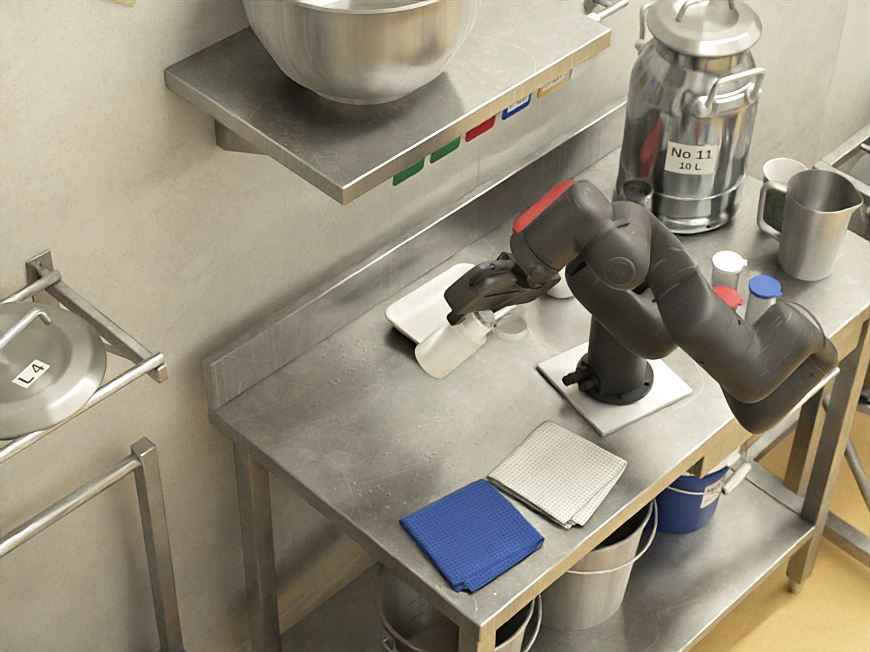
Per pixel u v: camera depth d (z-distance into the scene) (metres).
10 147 2.167
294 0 2.067
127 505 2.734
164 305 2.550
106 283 2.430
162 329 2.575
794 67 3.722
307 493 2.559
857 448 3.862
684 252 2.305
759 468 3.696
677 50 2.765
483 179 3.025
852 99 4.040
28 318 2.144
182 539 2.898
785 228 2.881
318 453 2.598
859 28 3.868
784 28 3.593
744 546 3.334
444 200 2.966
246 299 2.691
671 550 3.323
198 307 2.612
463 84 2.283
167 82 2.304
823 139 4.033
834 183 2.890
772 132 3.807
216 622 3.115
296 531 3.161
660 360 2.751
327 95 2.248
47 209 2.270
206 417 2.772
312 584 3.306
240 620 3.174
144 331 2.546
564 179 3.092
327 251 2.787
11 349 2.169
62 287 2.287
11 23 2.067
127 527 2.764
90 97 2.225
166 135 2.367
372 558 3.397
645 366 2.681
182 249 2.515
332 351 2.762
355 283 2.766
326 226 2.750
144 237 2.440
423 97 2.259
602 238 2.193
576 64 2.367
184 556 2.929
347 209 2.769
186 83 2.271
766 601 3.537
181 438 2.750
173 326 2.591
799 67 3.741
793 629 3.486
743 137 2.890
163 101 2.329
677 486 3.244
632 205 2.273
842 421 3.175
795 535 3.358
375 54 2.105
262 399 2.679
